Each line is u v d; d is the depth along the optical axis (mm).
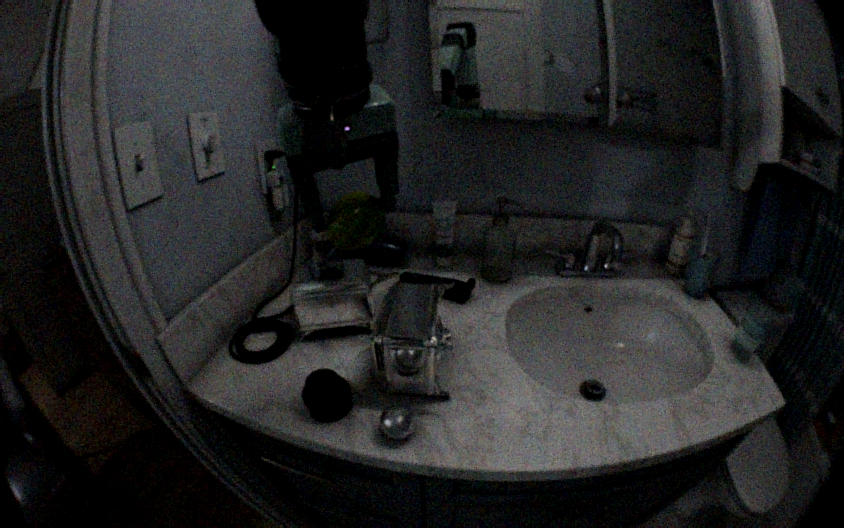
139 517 516
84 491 321
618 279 584
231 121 476
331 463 374
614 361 552
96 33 155
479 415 335
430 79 616
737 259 569
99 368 957
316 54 169
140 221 311
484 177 685
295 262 706
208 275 454
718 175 509
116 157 256
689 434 219
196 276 426
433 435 314
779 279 423
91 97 189
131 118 268
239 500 778
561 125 594
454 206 649
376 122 228
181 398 357
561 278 613
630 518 390
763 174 436
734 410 208
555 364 580
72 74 148
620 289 564
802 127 281
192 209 412
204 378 383
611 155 589
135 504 564
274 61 565
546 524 405
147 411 843
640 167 579
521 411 331
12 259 644
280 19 145
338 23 163
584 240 668
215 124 432
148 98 288
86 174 209
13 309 617
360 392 380
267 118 581
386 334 339
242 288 519
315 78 184
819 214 307
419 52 593
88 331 711
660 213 606
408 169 716
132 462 757
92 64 172
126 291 281
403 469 291
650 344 525
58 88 137
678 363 432
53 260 839
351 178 755
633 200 616
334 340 481
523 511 362
